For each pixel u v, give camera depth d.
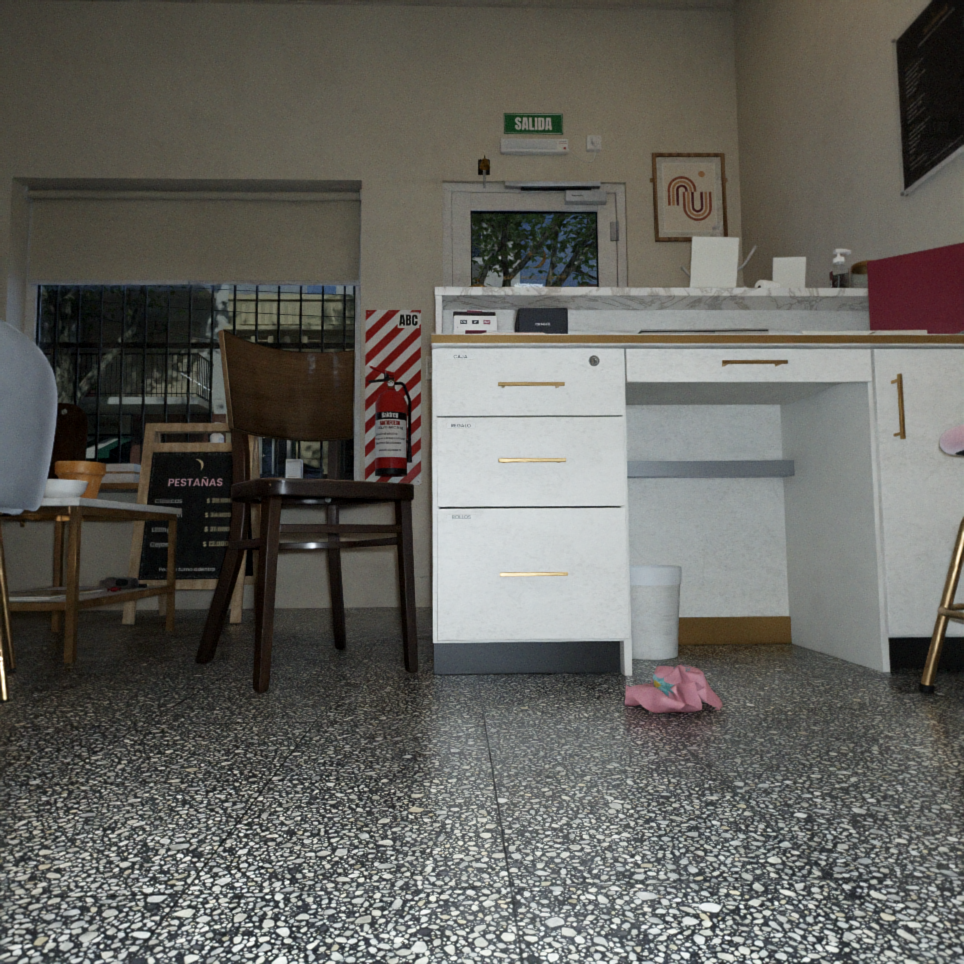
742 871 0.672
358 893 0.636
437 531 1.621
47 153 3.430
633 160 3.517
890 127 2.305
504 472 1.636
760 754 1.031
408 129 3.494
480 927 0.579
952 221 2.020
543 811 0.823
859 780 0.919
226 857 0.710
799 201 2.915
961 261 1.841
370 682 1.572
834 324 2.184
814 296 2.059
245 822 0.798
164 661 1.867
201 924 0.587
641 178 3.511
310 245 3.556
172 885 0.653
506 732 1.159
